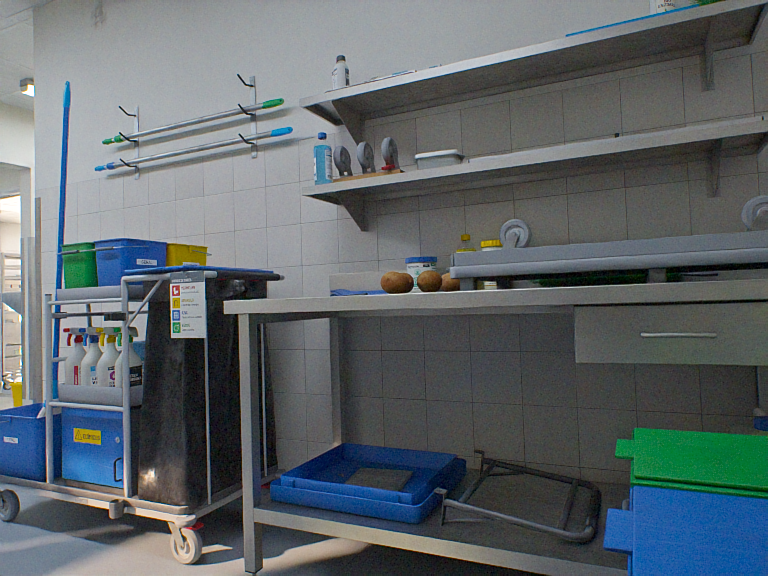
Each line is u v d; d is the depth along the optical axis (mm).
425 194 2018
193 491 1729
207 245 2490
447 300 1311
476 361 1932
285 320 1786
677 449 821
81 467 1973
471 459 1934
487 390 1913
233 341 2000
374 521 1461
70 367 2018
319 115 2092
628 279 1625
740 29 1556
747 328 1072
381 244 2105
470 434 1937
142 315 2662
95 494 1873
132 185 2711
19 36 3387
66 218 2927
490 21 1934
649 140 1470
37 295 3019
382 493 1498
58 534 2023
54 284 2960
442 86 1898
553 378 1817
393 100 2015
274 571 1686
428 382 2010
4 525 2128
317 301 1471
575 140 1802
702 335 1070
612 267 1188
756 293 1041
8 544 1951
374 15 2137
